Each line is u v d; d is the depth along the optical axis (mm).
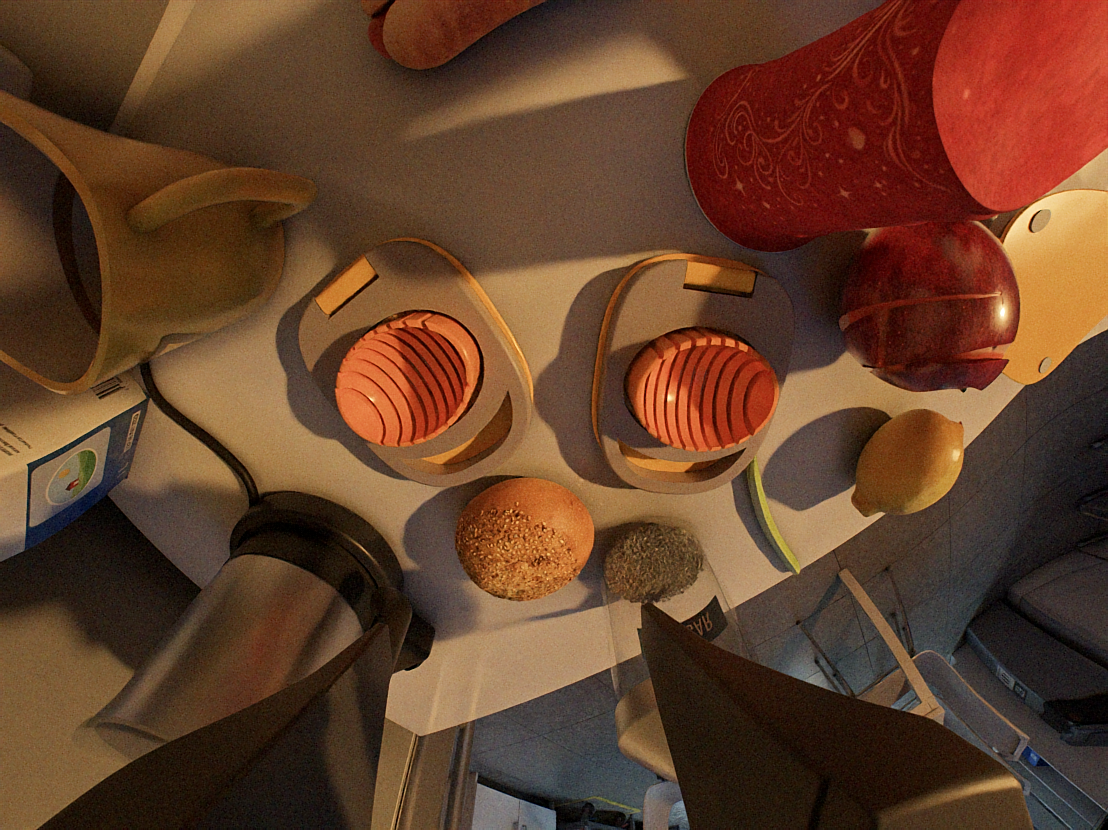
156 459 205
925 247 103
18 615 156
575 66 129
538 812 2335
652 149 142
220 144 135
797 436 195
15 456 108
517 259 161
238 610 143
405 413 176
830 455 200
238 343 175
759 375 161
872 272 123
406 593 245
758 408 164
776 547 219
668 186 148
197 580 251
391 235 157
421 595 245
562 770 2217
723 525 220
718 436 172
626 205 152
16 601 158
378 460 203
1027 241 118
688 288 160
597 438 192
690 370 173
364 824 61
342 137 139
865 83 56
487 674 283
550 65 129
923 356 110
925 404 187
